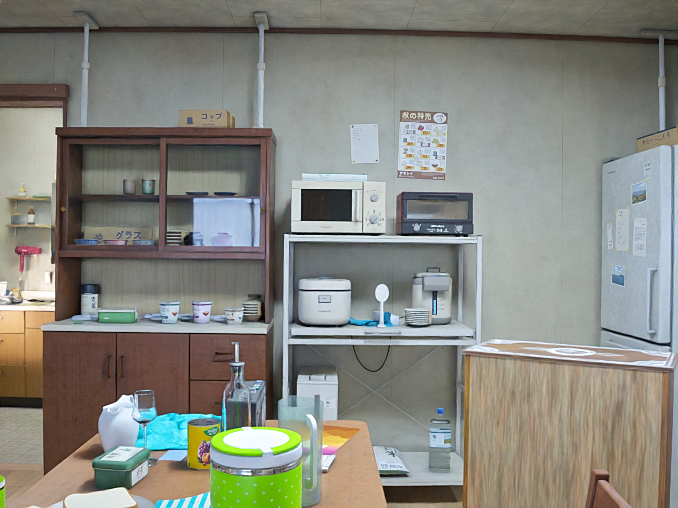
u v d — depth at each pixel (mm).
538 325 3408
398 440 3392
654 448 1690
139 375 2918
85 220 3342
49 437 2911
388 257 3390
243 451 1065
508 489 1901
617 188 3190
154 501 1246
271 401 3270
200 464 1438
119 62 3359
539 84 3407
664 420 1678
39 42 3350
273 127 3377
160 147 3068
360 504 1250
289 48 3378
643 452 1705
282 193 3378
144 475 1371
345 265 3385
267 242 3071
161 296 3351
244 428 1202
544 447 1847
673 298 2767
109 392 2917
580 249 3412
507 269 3404
